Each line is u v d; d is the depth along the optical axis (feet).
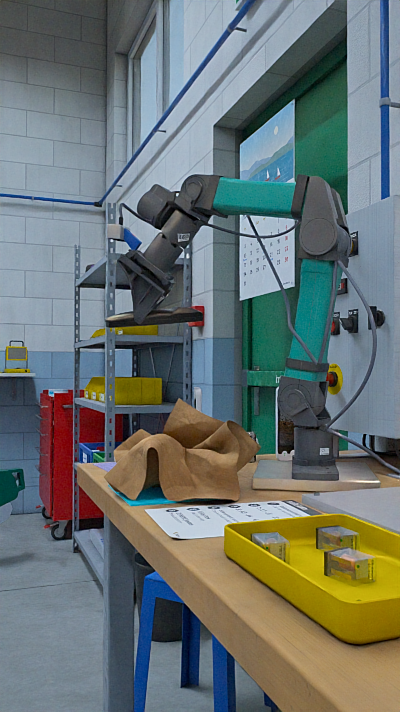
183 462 2.848
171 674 6.984
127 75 14.795
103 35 15.624
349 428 3.663
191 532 2.220
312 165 6.951
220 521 2.384
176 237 3.625
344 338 3.722
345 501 2.584
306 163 7.079
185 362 9.207
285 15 6.510
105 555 3.746
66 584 9.919
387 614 1.321
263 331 8.103
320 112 6.797
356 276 3.609
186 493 2.802
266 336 8.018
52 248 15.106
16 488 10.810
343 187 6.358
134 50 14.307
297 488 2.997
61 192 15.201
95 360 15.437
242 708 6.280
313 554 1.922
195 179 3.510
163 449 2.752
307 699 1.179
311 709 1.165
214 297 8.464
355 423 3.606
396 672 1.193
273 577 1.612
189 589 1.832
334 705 1.093
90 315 15.409
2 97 14.742
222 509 2.591
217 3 8.379
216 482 2.849
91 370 15.398
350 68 5.362
